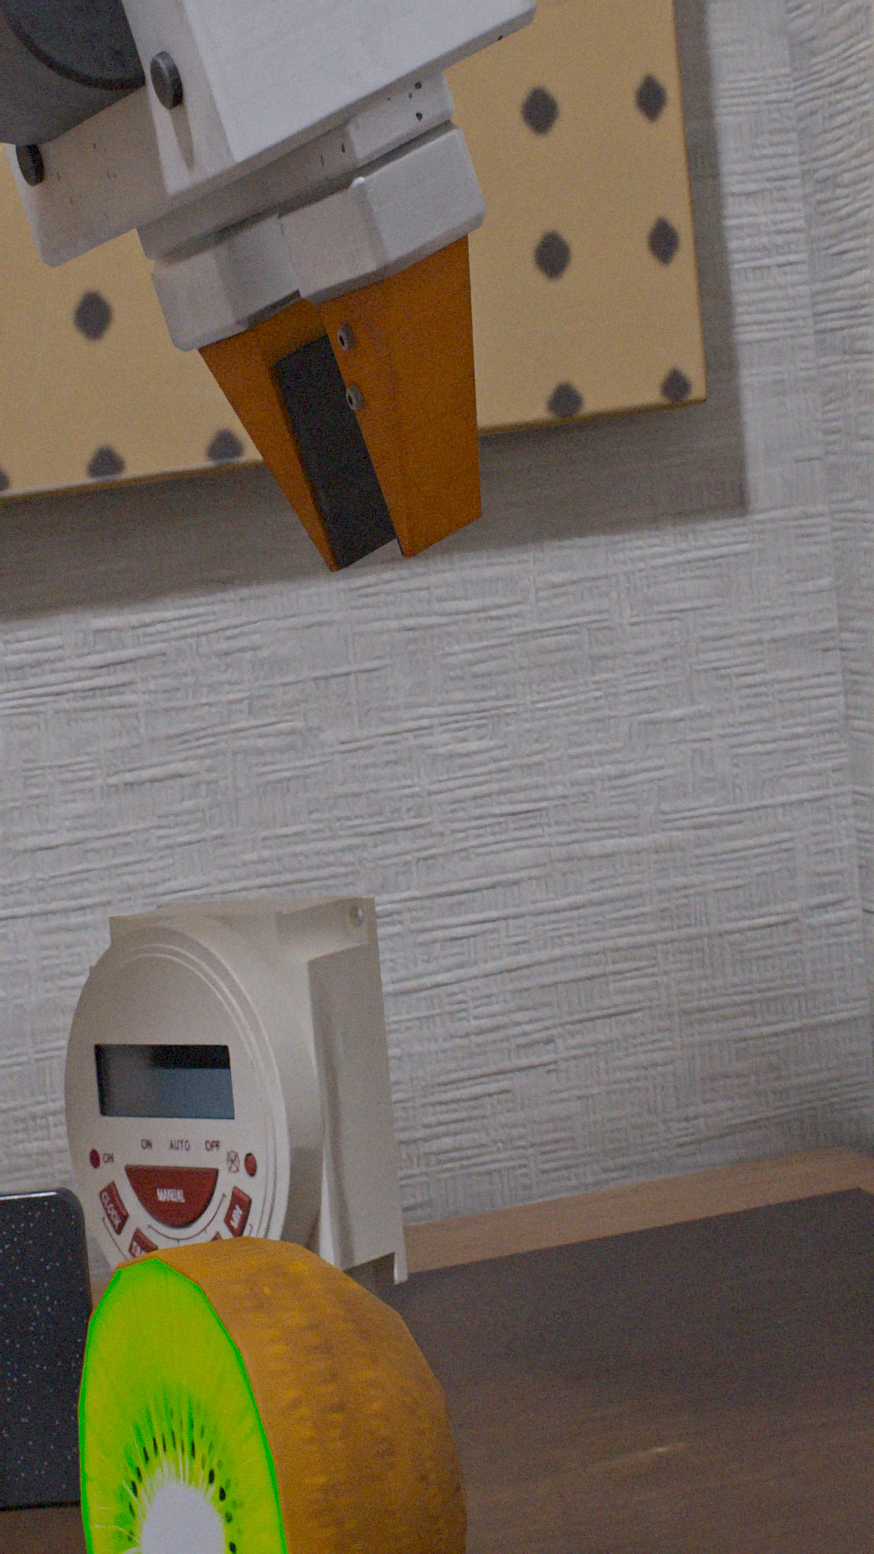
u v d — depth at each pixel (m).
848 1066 0.837
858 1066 0.837
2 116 0.525
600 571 0.824
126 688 0.802
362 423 0.521
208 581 0.806
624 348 0.808
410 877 0.816
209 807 0.806
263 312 0.544
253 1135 0.691
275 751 0.809
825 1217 0.730
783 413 0.832
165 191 0.509
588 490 0.823
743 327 0.830
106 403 0.785
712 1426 0.588
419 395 0.510
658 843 0.827
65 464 0.783
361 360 0.514
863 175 0.791
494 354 0.802
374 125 0.492
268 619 0.809
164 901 0.804
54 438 0.783
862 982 0.837
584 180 0.806
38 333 0.782
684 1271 0.701
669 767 0.828
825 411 0.831
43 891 0.799
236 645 0.807
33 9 0.496
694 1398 0.607
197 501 0.805
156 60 0.492
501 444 0.819
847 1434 0.571
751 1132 0.832
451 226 0.497
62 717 0.800
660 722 0.827
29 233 0.781
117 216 0.528
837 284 0.815
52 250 0.557
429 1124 0.817
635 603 0.826
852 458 0.816
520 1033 0.821
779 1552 0.516
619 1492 0.558
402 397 0.509
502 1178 0.821
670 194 0.810
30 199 0.558
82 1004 0.722
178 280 0.558
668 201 0.810
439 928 0.817
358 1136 0.704
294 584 0.810
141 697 0.803
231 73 0.483
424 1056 0.817
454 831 0.818
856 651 0.825
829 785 0.835
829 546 0.835
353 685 0.813
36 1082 0.799
